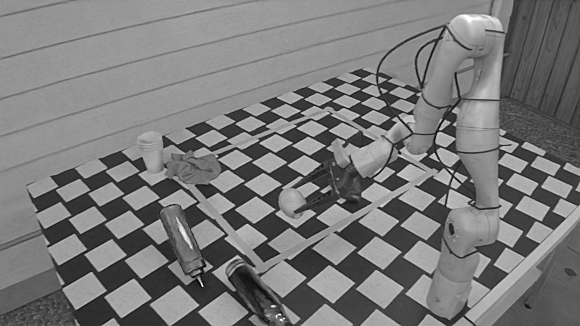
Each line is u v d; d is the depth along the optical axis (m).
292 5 2.136
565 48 3.194
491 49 0.865
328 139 1.795
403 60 2.855
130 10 1.685
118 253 1.283
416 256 1.275
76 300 1.139
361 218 1.411
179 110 2.044
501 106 3.706
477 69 0.921
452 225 0.957
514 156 1.697
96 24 1.631
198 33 1.912
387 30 2.633
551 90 3.412
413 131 1.092
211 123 1.902
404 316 1.107
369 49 2.611
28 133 1.675
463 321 1.092
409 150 1.105
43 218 1.403
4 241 1.820
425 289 1.176
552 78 3.370
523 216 1.410
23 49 1.510
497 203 0.928
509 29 3.478
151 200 1.483
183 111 2.071
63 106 1.707
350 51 2.527
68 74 1.657
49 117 1.691
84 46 1.649
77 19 1.581
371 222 1.396
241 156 1.696
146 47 1.801
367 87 2.191
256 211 1.439
